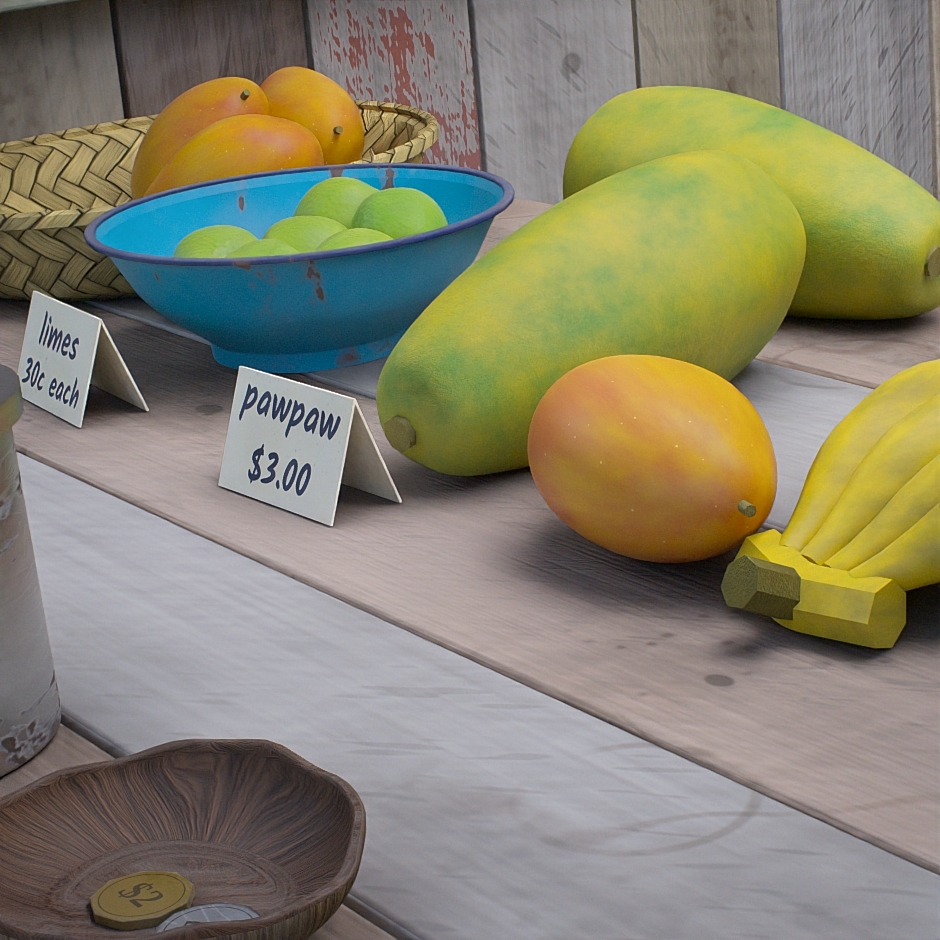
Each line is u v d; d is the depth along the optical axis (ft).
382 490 3.097
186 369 3.795
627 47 6.220
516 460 3.107
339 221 3.885
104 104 5.376
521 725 2.401
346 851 1.947
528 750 2.343
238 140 4.231
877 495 2.595
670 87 3.911
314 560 2.910
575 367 3.088
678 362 2.828
